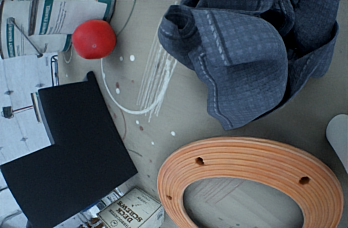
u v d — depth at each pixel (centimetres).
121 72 21.1
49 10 11.6
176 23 10.1
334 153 7.6
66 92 21.2
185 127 16.8
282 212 11.6
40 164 15.0
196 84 14.4
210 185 17.0
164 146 19.9
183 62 9.1
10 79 148.5
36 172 14.1
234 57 5.7
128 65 19.7
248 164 11.3
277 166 9.7
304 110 9.0
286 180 9.3
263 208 13.1
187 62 9.2
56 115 19.0
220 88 8.7
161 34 8.0
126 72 20.4
